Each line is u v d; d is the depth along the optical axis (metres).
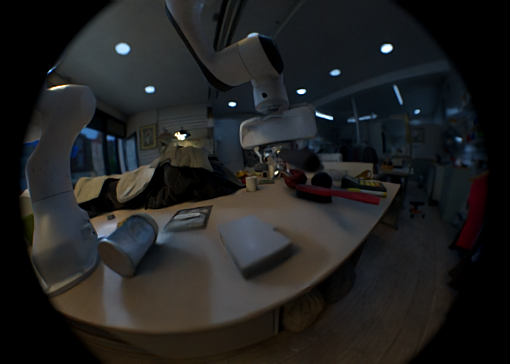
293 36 0.875
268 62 0.159
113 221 0.250
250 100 3.041
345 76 1.582
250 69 0.175
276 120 0.261
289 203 0.328
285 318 0.336
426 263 0.321
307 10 0.417
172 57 0.966
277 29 0.709
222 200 0.416
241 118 4.002
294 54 1.255
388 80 1.032
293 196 0.383
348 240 0.144
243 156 4.246
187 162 0.385
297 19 0.577
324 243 0.152
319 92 2.488
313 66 1.504
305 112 0.224
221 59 0.158
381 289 0.423
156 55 0.798
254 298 0.089
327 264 0.114
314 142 5.510
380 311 0.285
